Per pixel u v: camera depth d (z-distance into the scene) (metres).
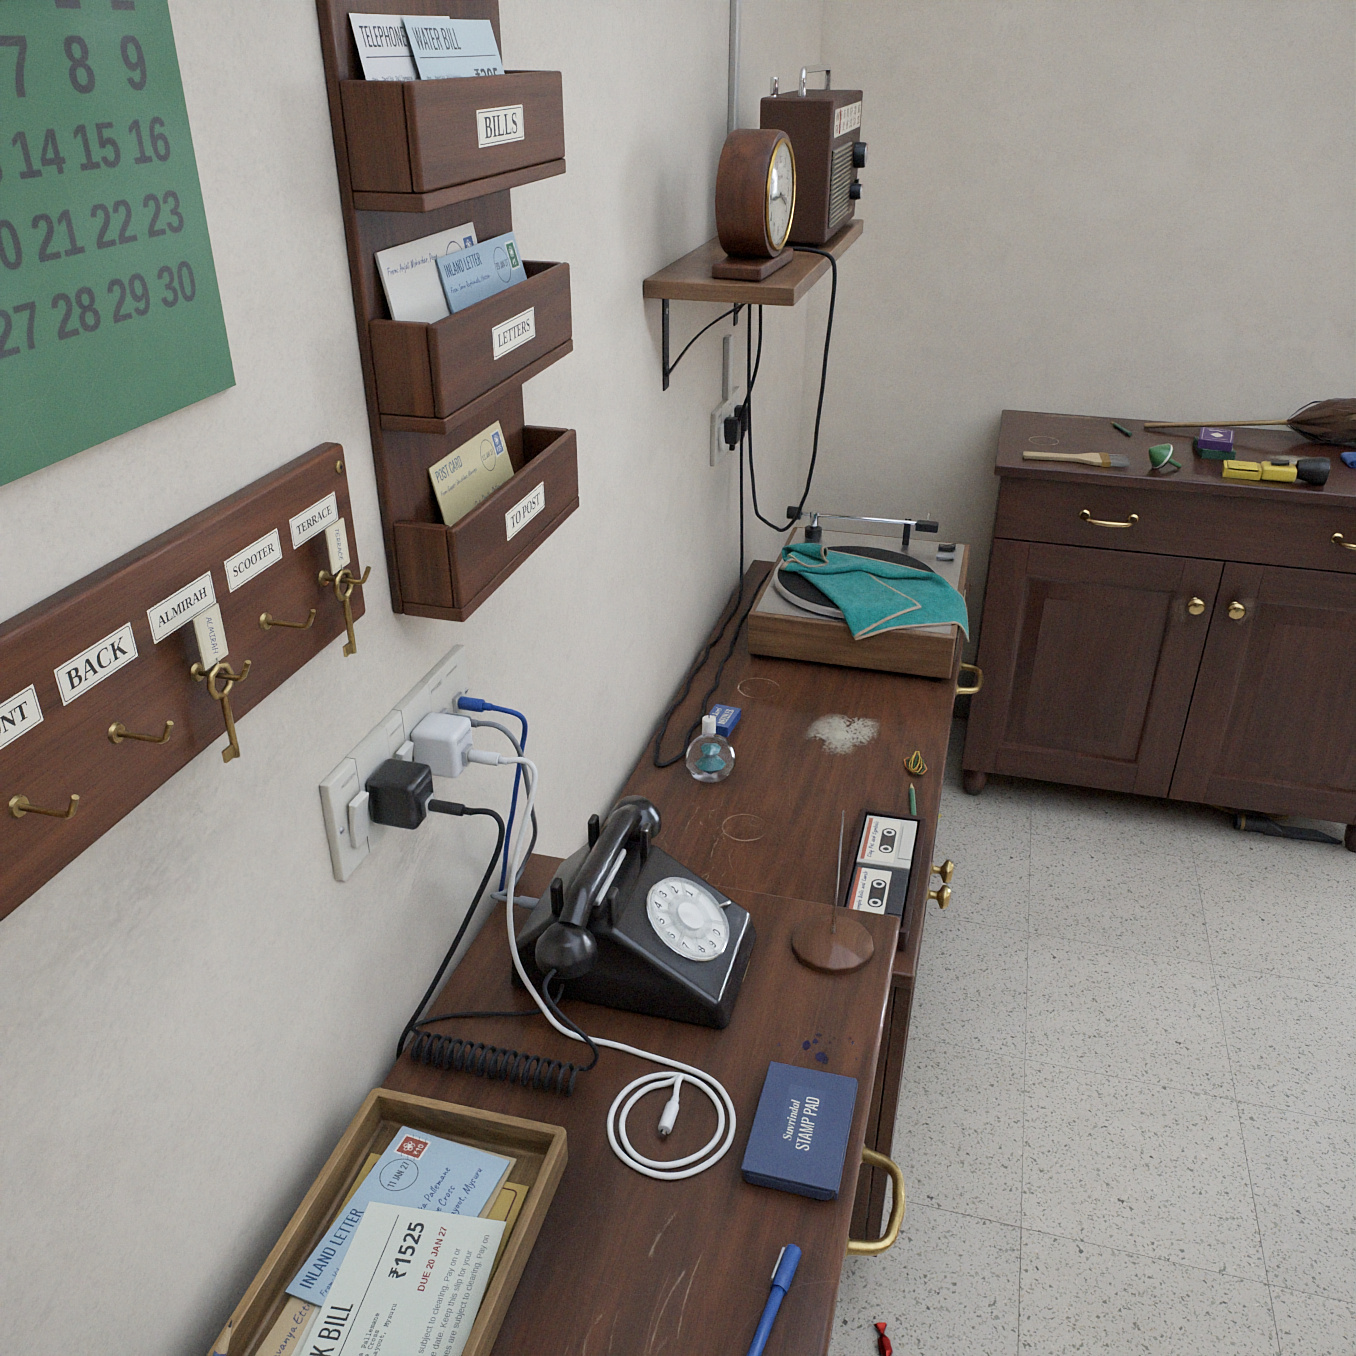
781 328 2.370
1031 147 2.370
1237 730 2.418
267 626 0.740
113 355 0.596
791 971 1.111
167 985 0.718
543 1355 0.787
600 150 1.249
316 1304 0.803
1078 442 2.394
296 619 0.774
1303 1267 1.664
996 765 2.598
